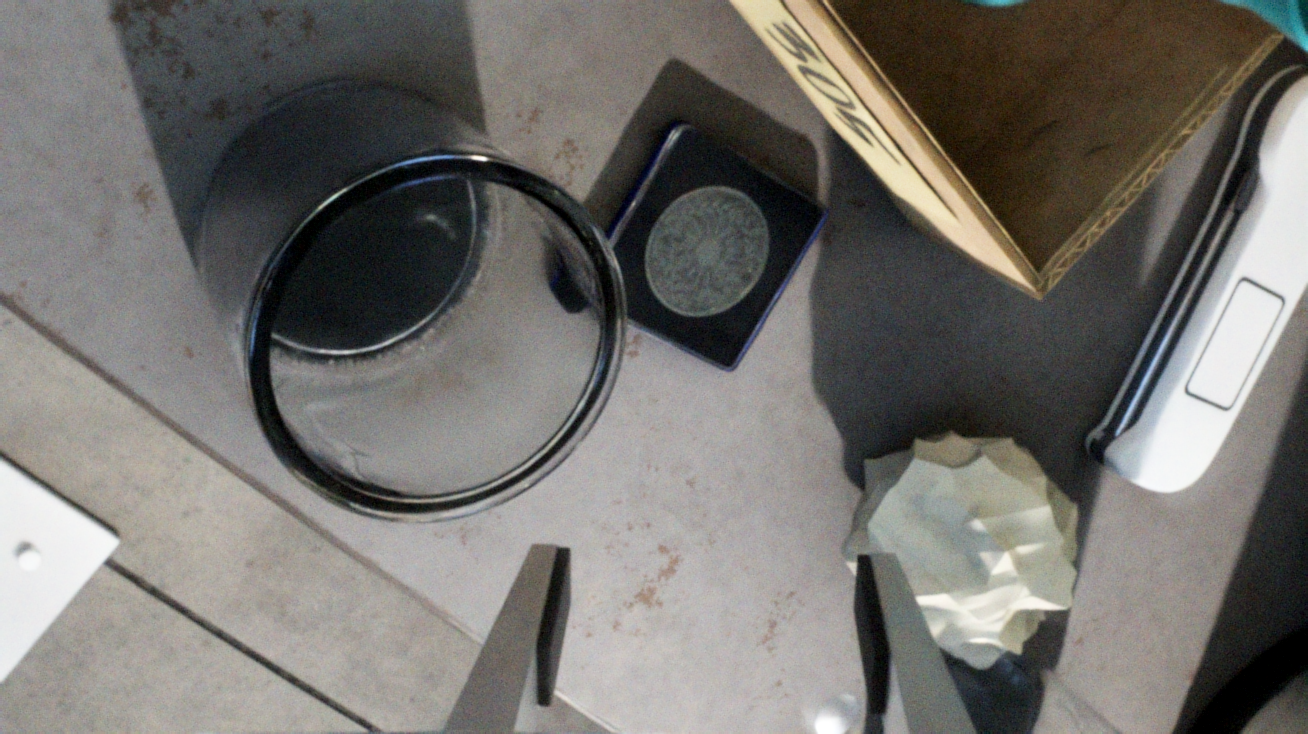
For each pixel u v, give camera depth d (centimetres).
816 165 45.1
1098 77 45.3
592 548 46.7
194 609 123.9
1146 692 60.1
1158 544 57.2
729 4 42.1
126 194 37.3
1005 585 45.6
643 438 46.1
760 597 50.1
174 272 38.5
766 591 50.1
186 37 36.6
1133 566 57.0
